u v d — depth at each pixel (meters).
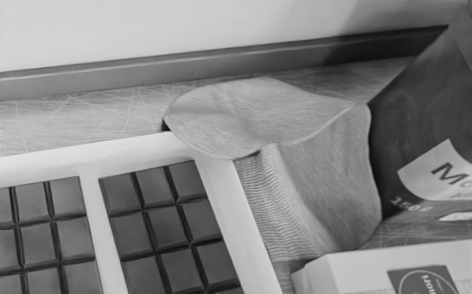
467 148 0.209
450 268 0.227
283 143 0.281
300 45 0.316
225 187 0.289
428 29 0.323
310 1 0.284
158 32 0.291
